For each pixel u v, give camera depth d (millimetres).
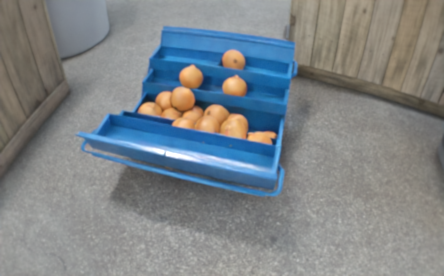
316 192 938
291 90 1294
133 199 924
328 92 1289
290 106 1221
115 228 852
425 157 1025
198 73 1038
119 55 1518
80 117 1189
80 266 760
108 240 824
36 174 981
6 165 982
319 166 1009
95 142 790
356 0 986
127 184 963
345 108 1217
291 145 1076
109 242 820
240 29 1688
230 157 829
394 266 742
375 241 806
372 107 1226
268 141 841
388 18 977
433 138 1097
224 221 875
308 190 944
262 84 1050
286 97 1013
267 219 878
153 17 1837
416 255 755
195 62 1150
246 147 831
